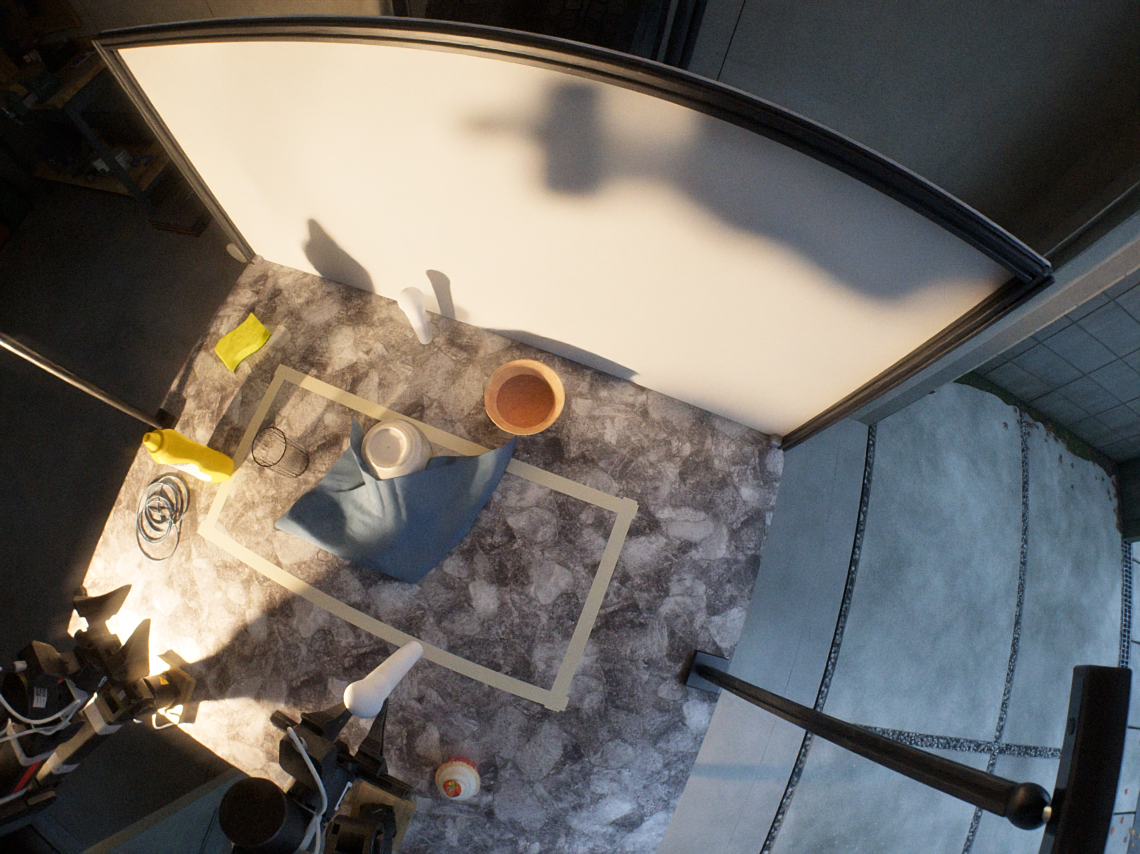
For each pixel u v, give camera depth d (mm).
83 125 1239
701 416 816
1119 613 1458
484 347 833
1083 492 1683
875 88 823
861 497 1655
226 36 335
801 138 295
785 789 1275
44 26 1071
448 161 479
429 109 413
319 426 766
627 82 309
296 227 714
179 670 593
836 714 1329
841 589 1484
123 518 675
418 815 567
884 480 1633
